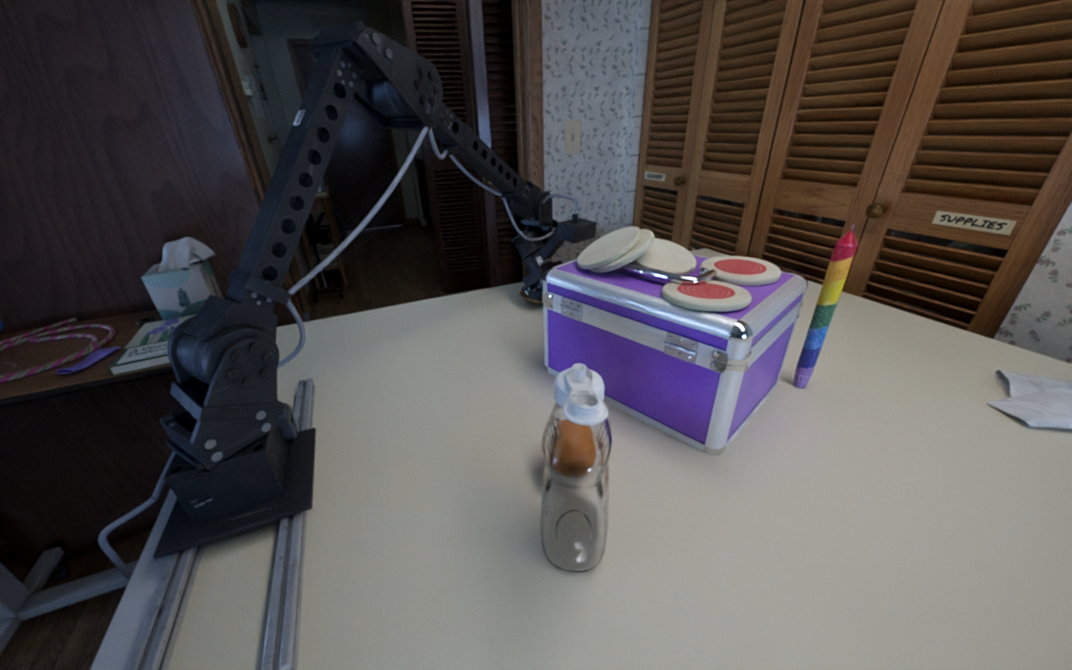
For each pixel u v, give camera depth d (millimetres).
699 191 1414
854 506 436
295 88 4553
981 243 802
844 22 944
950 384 619
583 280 571
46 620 1161
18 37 878
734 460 500
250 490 427
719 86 1265
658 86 1500
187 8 988
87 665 1057
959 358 680
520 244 892
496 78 1598
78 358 866
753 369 494
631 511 441
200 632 350
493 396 636
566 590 370
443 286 3265
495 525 432
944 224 845
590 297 564
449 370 708
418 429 574
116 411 1224
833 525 417
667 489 465
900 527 412
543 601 362
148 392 1248
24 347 923
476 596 368
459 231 3107
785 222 1169
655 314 495
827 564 382
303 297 2986
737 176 1266
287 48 4387
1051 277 710
